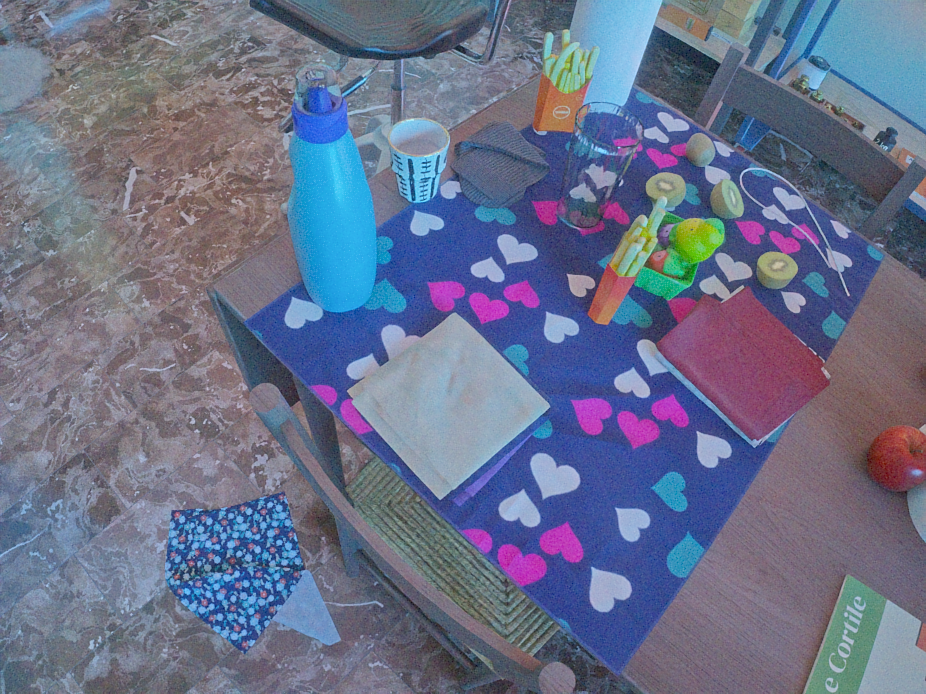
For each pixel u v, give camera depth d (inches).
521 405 26.60
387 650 47.73
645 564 24.04
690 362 28.76
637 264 25.84
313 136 21.14
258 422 56.75
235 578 48.60
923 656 22.54
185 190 70.75
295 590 49.32
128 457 53.54
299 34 89.37
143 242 66.20
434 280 30.29
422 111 82.00
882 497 26.53
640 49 35.43
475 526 24.23
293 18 45.66
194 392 57.60
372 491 36.79
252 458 54.89
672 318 30.58
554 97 34.57
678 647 22.46
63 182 69.86
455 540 35.69
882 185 35.96
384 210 32.41
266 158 74.65
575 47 32.13
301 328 28.13
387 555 19.47
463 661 40.60
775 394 28.46
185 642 46.18
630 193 34.99
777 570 24.36
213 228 68.13
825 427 28.21
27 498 50.33
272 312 28.42
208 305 62.79
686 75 93.94
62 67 81.64
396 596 42.45
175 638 46.23
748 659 22.37
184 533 50.66
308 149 21.54
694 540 24.73
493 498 24.91
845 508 26.09
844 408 28.89
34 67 81.36
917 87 73.87
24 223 66.09
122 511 50.97
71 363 57.68
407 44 45.52
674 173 36.37
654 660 22.14
